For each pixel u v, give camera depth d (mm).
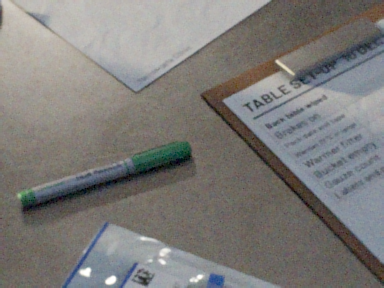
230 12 915
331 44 874
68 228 777
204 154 819
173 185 801
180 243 768
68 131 836
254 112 839
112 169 796
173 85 864
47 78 872
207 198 792
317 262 755
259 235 771
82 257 759
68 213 786
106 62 880
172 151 806
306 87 854
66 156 820
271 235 770
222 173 807
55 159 818
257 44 891
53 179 806
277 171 804
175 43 892
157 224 778
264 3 921
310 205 783
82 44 893
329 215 777
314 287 742
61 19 913
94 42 895
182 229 775
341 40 876
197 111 846
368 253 755
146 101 854
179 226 777
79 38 898
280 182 800
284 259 757
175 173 808
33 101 856
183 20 909
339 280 745
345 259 756
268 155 813
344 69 866
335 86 855
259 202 789
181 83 865
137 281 735
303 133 824
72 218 783
